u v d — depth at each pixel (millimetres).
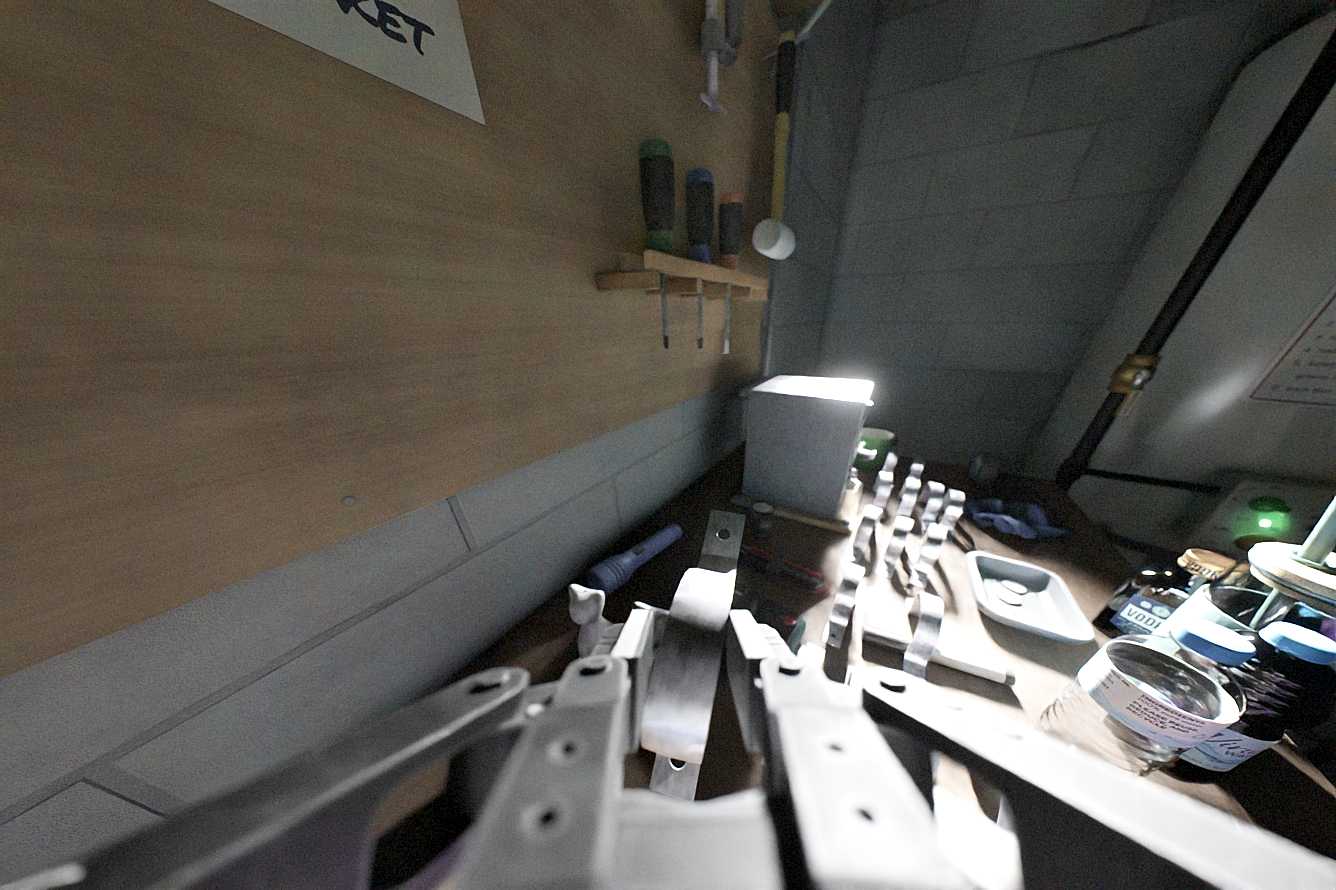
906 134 1182
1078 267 1122
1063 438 1009
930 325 1376
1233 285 690
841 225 1377
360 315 208
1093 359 949
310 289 188
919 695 61
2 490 132
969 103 1086
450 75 217
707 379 637
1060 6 938
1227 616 259
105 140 133
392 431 236
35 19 119
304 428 199
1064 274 1144
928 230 1259
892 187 1256
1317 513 671
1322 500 661
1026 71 1009
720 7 422
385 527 263
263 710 227
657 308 457
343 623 254
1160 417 805
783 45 503
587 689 61
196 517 174
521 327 299
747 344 768
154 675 186
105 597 157
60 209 129
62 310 134
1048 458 1054
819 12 512
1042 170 1073
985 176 1135
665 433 590
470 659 358
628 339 422
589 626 325
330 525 220
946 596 436
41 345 132
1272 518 702
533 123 267
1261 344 676
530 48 253
